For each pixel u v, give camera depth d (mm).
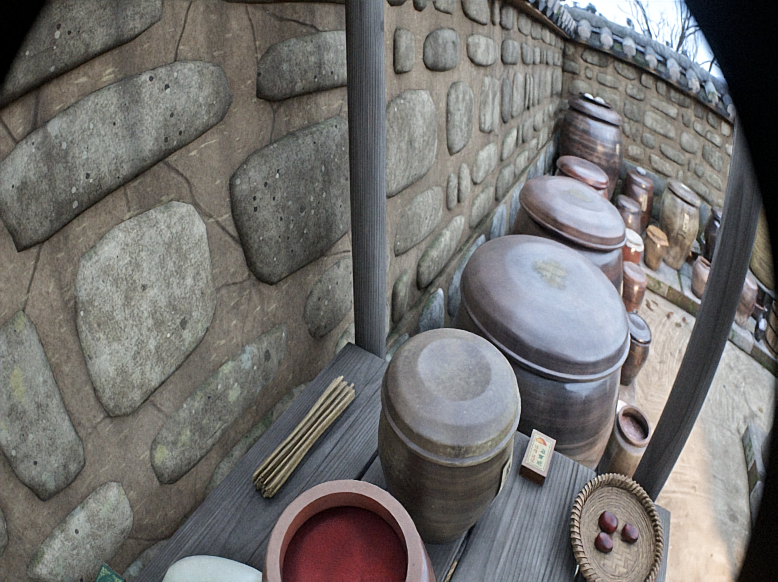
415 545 274
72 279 325
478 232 1461
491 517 472
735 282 267
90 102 273
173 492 533
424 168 928
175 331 458
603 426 765
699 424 1495
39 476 307
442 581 421
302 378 760
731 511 1082
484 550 441
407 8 701
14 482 281
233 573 373
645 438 1133
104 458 409
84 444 377
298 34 499
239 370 588
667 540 391
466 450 338
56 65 219
